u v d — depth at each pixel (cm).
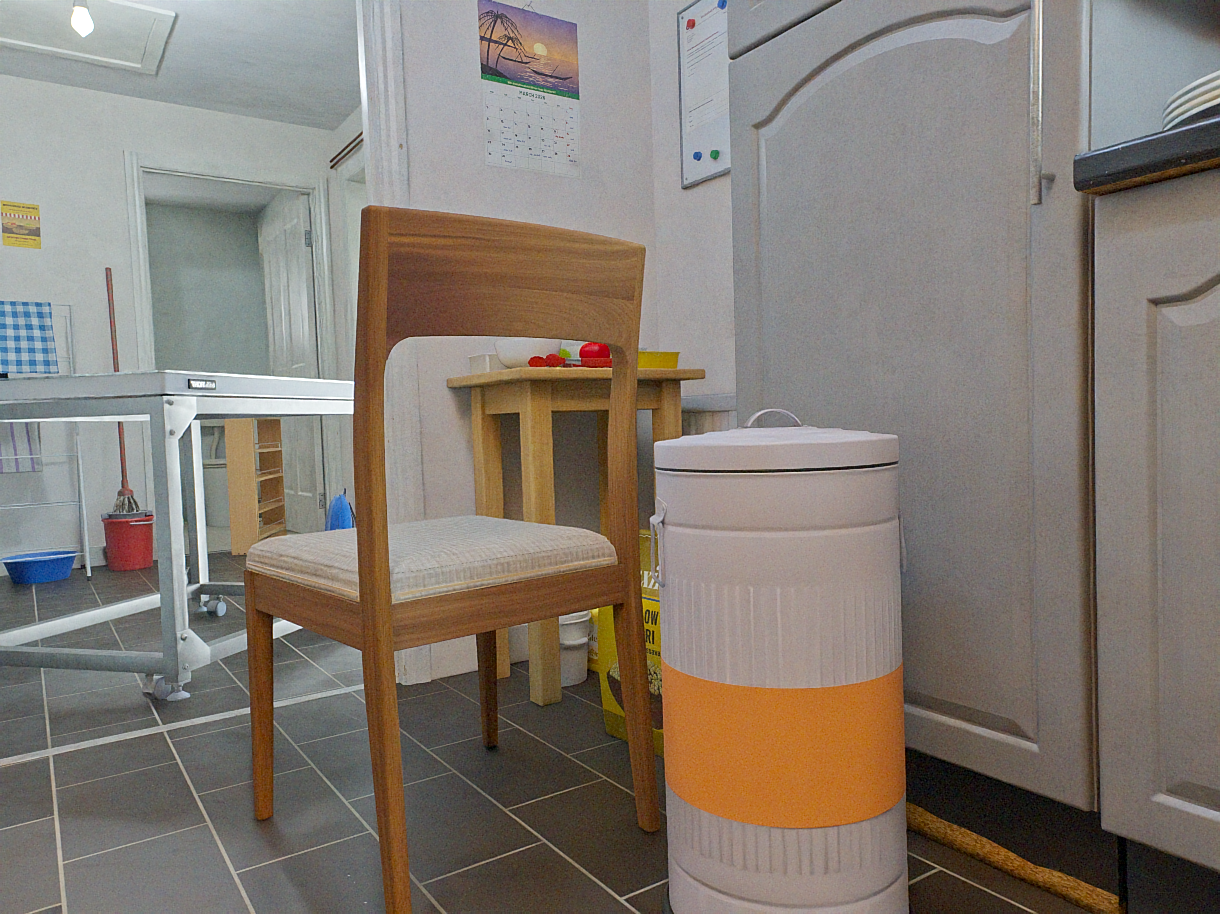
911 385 120.8
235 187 590.2
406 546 123.2
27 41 380.1
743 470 96.5
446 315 108.6
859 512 97.4
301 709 199.8
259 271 667.1
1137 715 95.8
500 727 182.9
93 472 436.9
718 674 99.6
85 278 433.6
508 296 113.0
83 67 408.1
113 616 272.8
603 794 148.5
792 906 97.9
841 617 96.8
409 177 214.0
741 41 144.8
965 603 115.7
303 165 490.3
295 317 524.2
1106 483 97.0
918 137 118.0
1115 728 97.8
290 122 484.0
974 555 114.2
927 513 119.8
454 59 220.0
